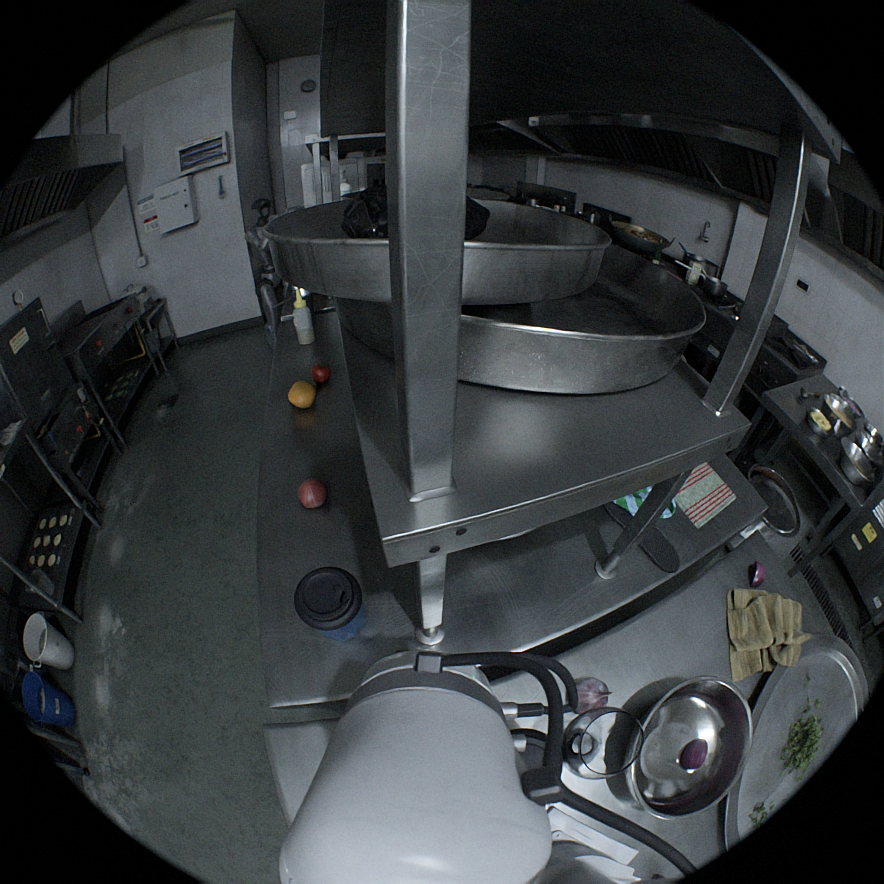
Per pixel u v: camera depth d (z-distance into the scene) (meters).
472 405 0.306
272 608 0.518
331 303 1.426
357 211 0.367
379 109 0.491
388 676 0.129
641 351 0.281
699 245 2.468
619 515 0.663
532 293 0.280
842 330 1.288
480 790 0.060
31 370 0.979
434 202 0.117
